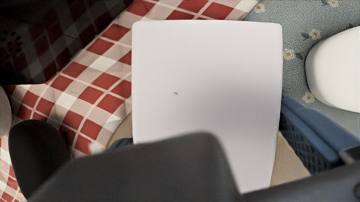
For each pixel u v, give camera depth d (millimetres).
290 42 114
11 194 146
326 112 116
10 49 77
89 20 101
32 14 69
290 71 116
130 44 122
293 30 112
